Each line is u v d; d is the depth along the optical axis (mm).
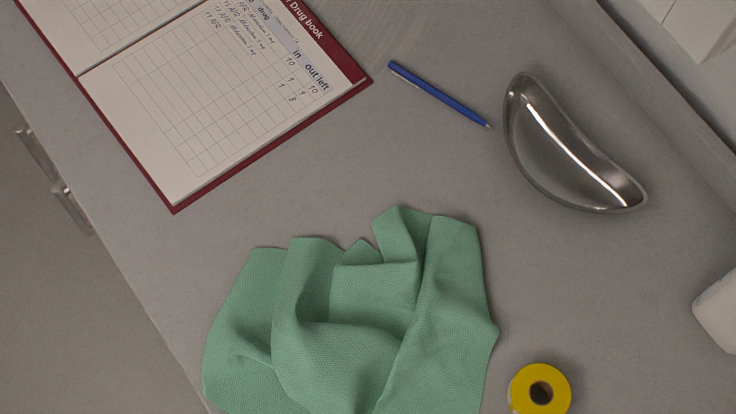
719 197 1022
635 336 958
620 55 1037
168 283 958
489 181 1017
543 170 1024
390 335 923
